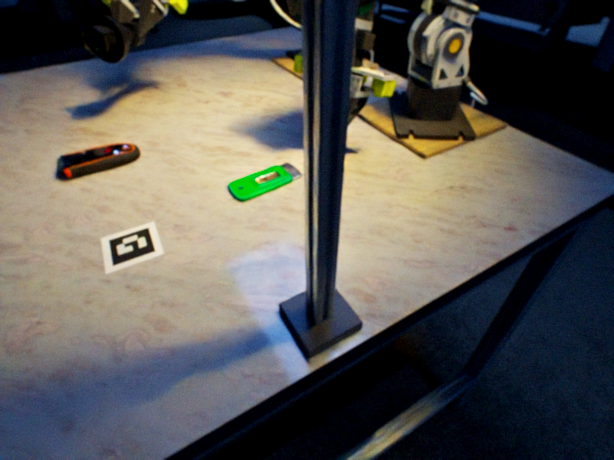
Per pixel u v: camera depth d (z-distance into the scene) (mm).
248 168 543
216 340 328
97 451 263
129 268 396
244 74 845
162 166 550
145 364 312
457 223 443
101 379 303
